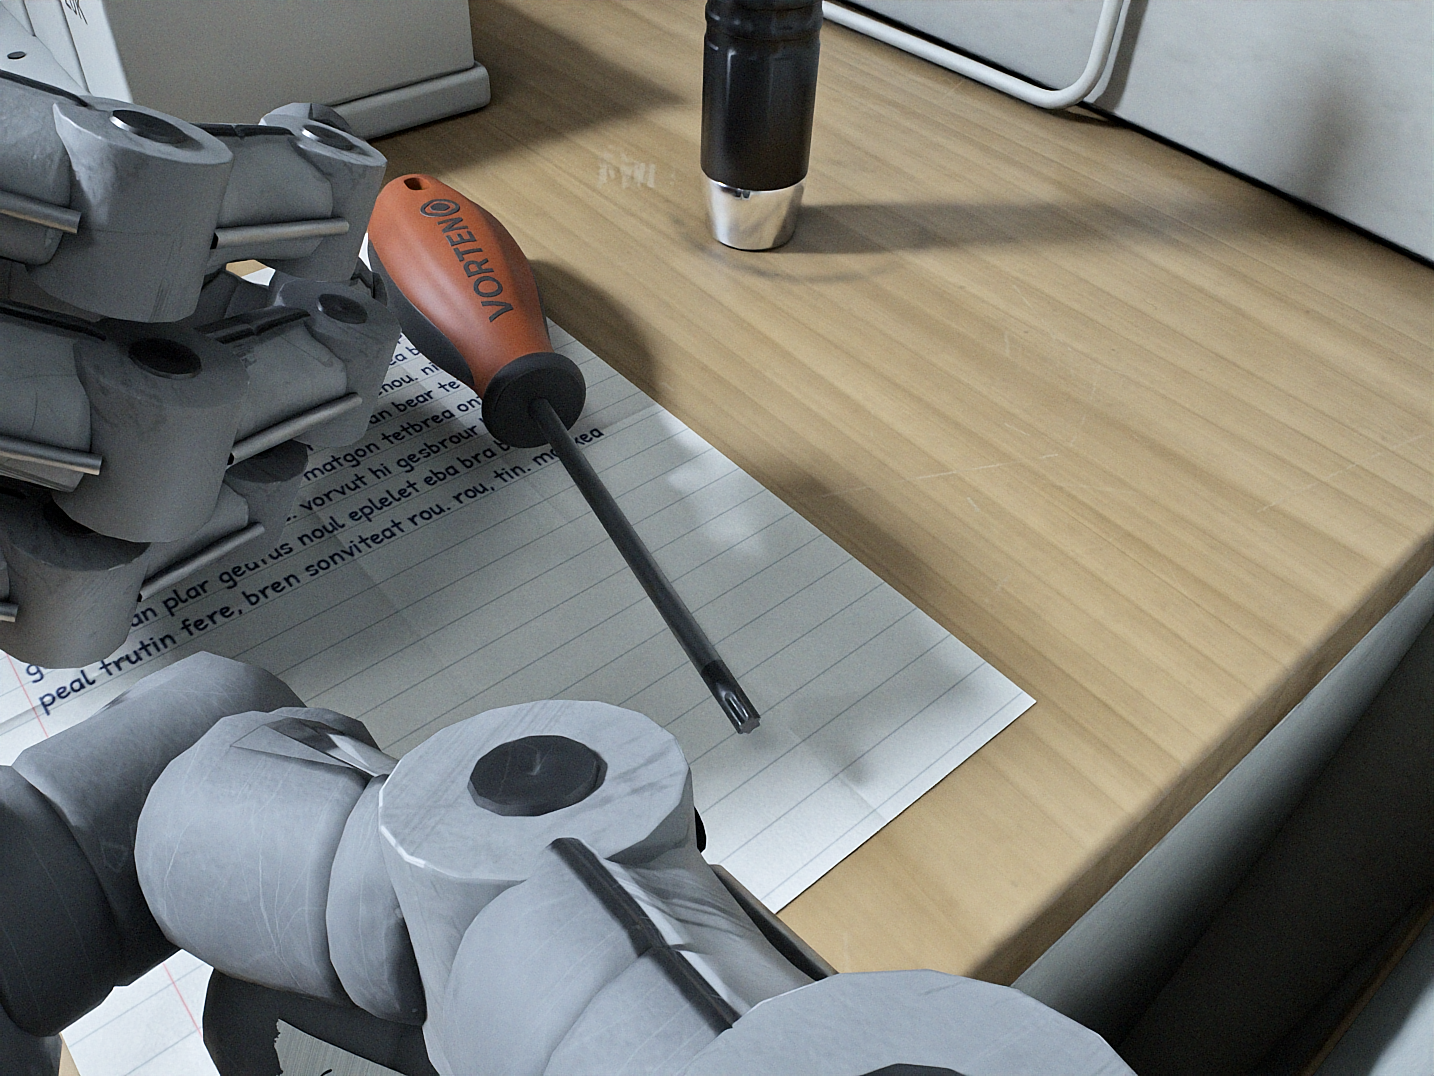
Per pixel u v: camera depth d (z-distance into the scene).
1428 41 0.235
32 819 0.061
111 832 0.063
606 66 0.323
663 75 0.320
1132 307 0.242
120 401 0.107
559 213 0.260
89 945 0.061
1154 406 0.217
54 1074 0.062
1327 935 0.396
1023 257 0.255
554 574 0.178
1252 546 0.189
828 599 0.176
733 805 0.149
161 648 0.164
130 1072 0.121
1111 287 0.247
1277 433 0.212
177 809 0.058
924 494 0.195
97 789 0.064
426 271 0.197
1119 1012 0.363
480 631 0.169
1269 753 0.214
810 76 0.226
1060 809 0.151
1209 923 0.415
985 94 0.321
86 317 0.159
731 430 0.206
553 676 0.163
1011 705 0.163
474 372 0.188
